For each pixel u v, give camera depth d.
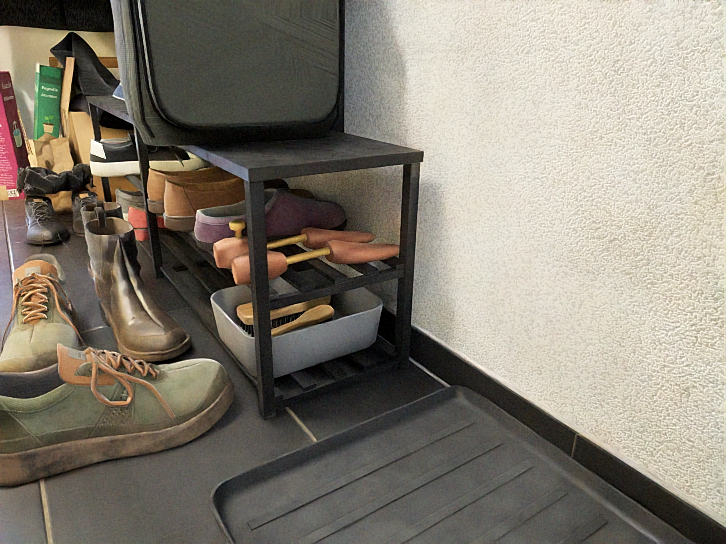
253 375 0.779
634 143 0.512
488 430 0.714
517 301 0.677
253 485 0.611
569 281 0.605
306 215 0.862
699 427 0.513
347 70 0.893
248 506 0.587
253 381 0.775
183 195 0.890
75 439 0.634
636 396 0.563
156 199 0.989
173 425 0.676
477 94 0.665
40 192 1.456
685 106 0.467
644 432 0.563
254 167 0.604
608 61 0.517
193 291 1.126
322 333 0.789
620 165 0.528
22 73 1.835
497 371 0.733
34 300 0.835
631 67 0.500
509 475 0.634
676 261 0.500
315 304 0.935
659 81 0.481
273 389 0.724
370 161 0.687
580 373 0.617
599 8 0.514
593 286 0.580
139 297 0.911
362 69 0.857
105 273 0.917
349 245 0.766
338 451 0.669
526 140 0.616
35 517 0.574
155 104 0.689
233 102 0.707
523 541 0.551
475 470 0.644
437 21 0.698
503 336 0.710
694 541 0.530
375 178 0.887
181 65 0.664
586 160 0.558
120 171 1.301
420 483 0.620
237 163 0.625
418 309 0.858
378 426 0.704
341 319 0.799
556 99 0.573
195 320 1.004
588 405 0.617
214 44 0.672
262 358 0.697
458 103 0.695
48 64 1.868
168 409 0.664
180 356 0.884
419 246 0.824
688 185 0.478
